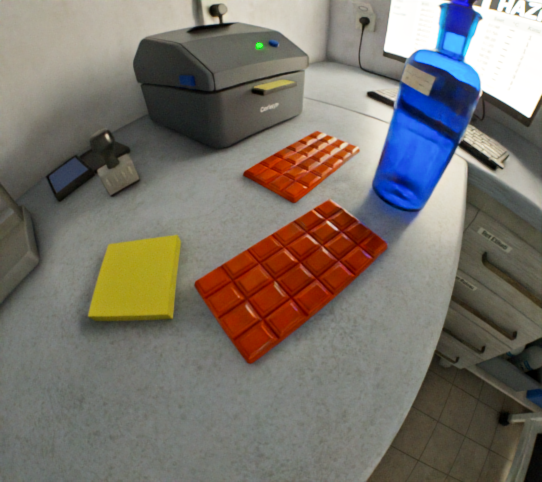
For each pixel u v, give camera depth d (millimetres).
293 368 140
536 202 248
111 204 248
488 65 301
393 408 118
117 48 299
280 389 132
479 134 347
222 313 160
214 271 179
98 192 266
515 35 204
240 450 108
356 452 103
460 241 201
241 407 125
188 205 238
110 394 125
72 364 134
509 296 398
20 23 138
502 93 307
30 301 166
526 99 258
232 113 269
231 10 413
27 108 231
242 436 114
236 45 240
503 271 385
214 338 154
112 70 322
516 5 164
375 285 175
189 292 176
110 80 332
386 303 165
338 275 174
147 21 302
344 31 692
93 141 199
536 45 178
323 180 258
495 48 261
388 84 599
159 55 237
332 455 104
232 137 294
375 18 570
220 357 146
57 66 233
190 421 119
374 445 105
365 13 572
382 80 632
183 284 181
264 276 176
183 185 260
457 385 775
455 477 507
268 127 335
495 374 607
